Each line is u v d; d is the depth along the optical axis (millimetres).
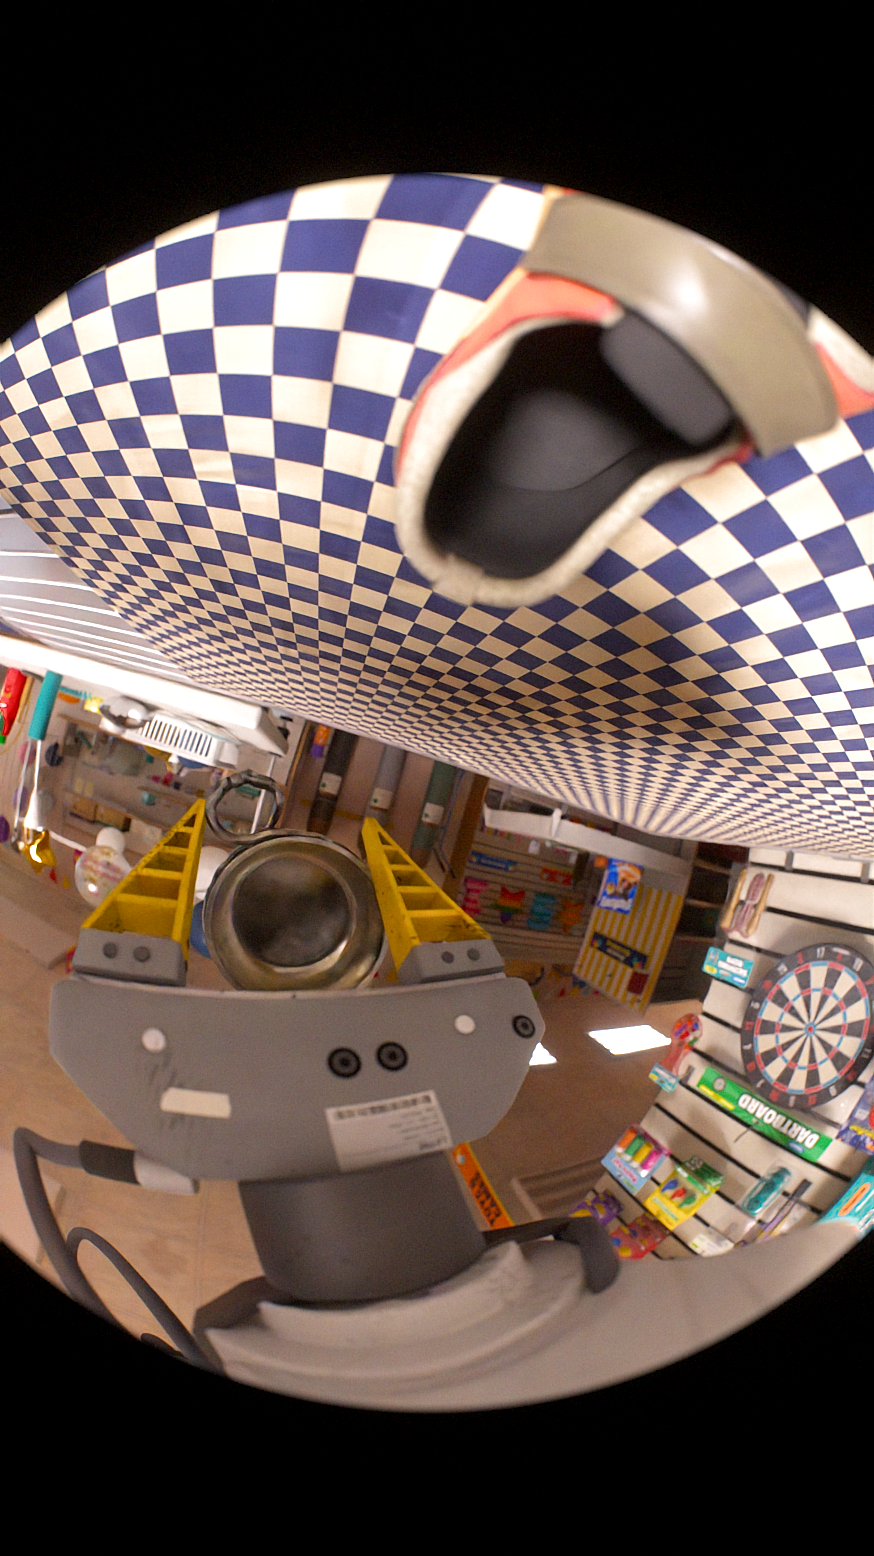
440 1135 64
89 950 68
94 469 73
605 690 200
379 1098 68
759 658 111
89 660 522
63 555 139
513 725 322
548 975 4626
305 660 294
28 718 2759
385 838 165
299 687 387
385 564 142
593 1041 3718
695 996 2477
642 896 2460
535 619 155
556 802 4105
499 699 270
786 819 292
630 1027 4112
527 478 73
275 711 1697
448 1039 87
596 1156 1693
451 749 504
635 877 2102
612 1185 617
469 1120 69
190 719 688
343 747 3582
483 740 406
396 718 416
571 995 4755
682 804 400
